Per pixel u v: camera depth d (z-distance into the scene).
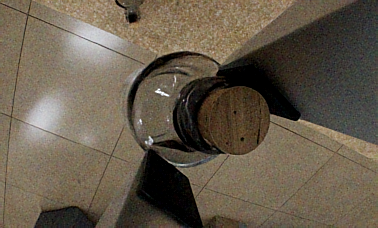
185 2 0.353
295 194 1.781
